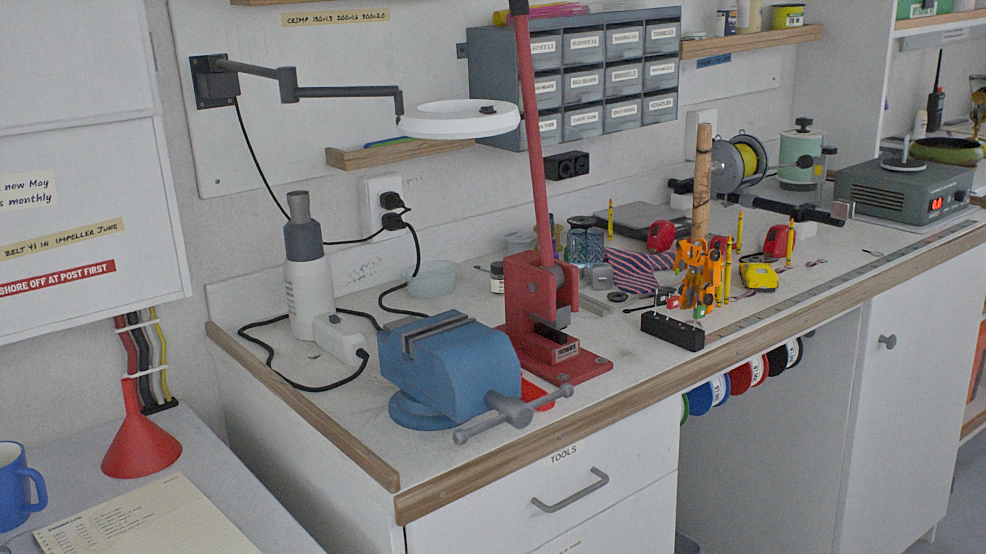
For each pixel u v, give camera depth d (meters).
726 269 1.410
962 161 2.159
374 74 1.457
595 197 1.874
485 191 1.693
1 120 0.978
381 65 1.461
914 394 1.826
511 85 1.485
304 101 1.390
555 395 1.010
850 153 2.179
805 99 2.243
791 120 2.291
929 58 2.685
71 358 1.275
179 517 1.067
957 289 1.825
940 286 1.765
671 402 1.265
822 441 1.753
